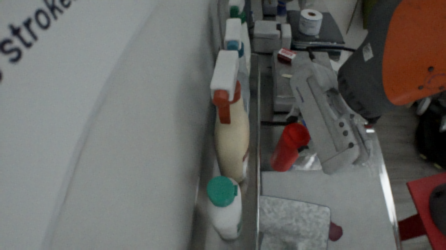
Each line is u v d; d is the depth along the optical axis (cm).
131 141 16.7
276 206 73.6
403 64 22.8
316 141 38.3
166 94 23.9
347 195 73.9
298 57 99.9
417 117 196.3
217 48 58.2
